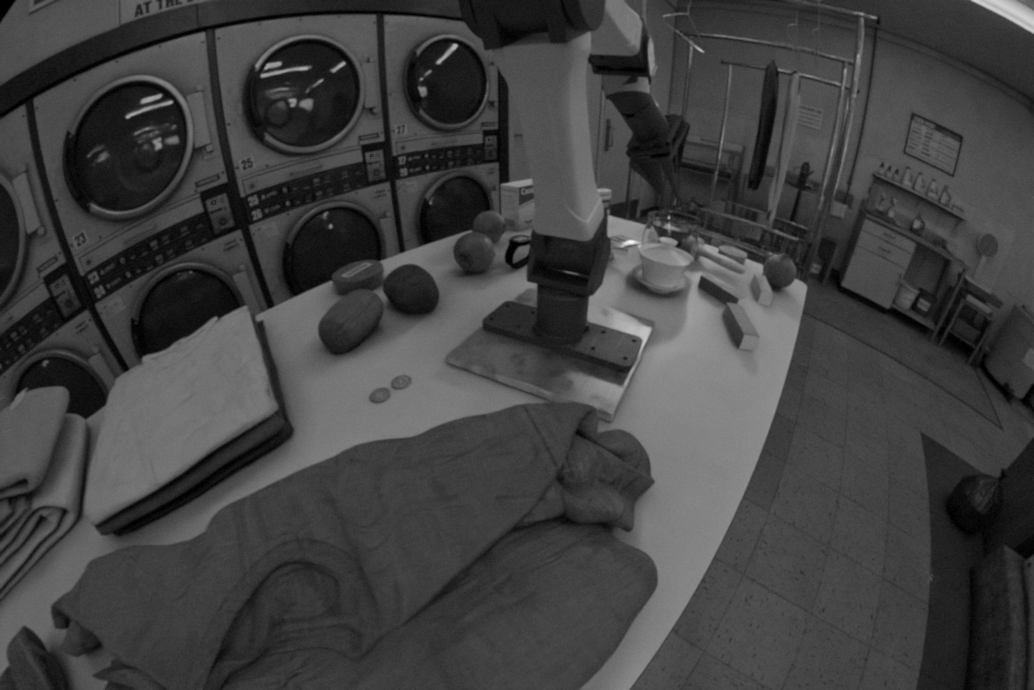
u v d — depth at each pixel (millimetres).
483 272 635
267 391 316
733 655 759
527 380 386
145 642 103
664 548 250
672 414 364
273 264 1473
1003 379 1568
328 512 214
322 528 208
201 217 1079
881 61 1601
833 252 2717
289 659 147
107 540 183
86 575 113
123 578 131
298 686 130
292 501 213
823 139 2558
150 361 354
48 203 442
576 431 281
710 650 783
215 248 1198
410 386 393
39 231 436
